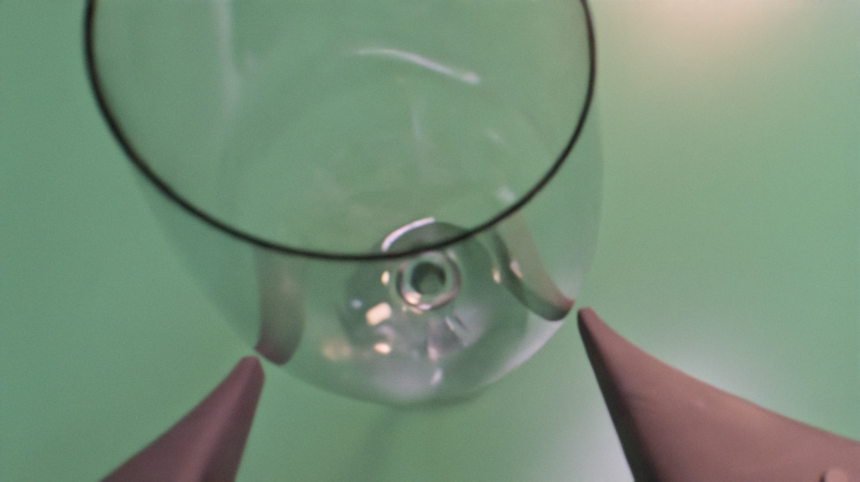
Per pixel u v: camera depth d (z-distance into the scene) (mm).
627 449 121
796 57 370
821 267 343
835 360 333
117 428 256
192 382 266
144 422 259
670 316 318
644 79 345
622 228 323
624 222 324
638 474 114
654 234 326
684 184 336
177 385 264
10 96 274
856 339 339
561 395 298
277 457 267
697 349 318
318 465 269
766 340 327
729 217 338
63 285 263
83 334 261
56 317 260
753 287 332
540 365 299
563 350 303
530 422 292
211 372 268
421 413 283
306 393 274
